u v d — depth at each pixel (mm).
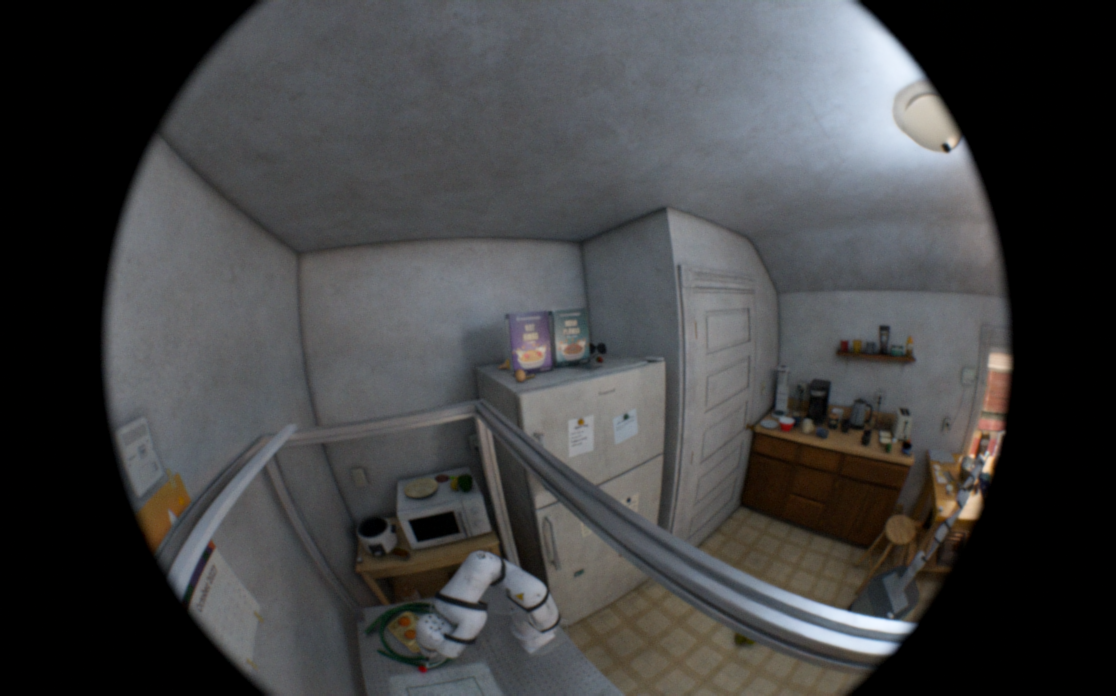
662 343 1408
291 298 989
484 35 264
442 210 1073
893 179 364
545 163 802
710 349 1480
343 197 714
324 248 1121
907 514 628
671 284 1301
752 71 287
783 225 1323
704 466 1550
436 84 368
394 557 1004
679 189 1013
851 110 228
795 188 796
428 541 1117
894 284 981
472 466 1626
